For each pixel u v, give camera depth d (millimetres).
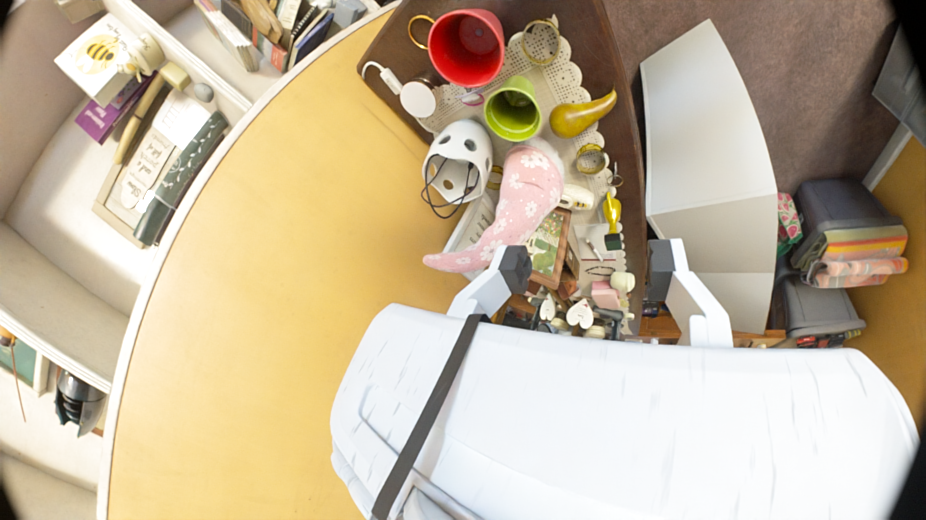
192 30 239
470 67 298
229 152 251
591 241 618
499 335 74
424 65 357
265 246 305
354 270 428
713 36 280
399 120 511
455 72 289
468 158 381
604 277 763
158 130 219
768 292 317
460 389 67
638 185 394
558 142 407
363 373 95
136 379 119
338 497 330
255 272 291
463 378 70
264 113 289
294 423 306
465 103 396
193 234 213
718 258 403
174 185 219
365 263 446
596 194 474
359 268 436
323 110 374
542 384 55
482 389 64
